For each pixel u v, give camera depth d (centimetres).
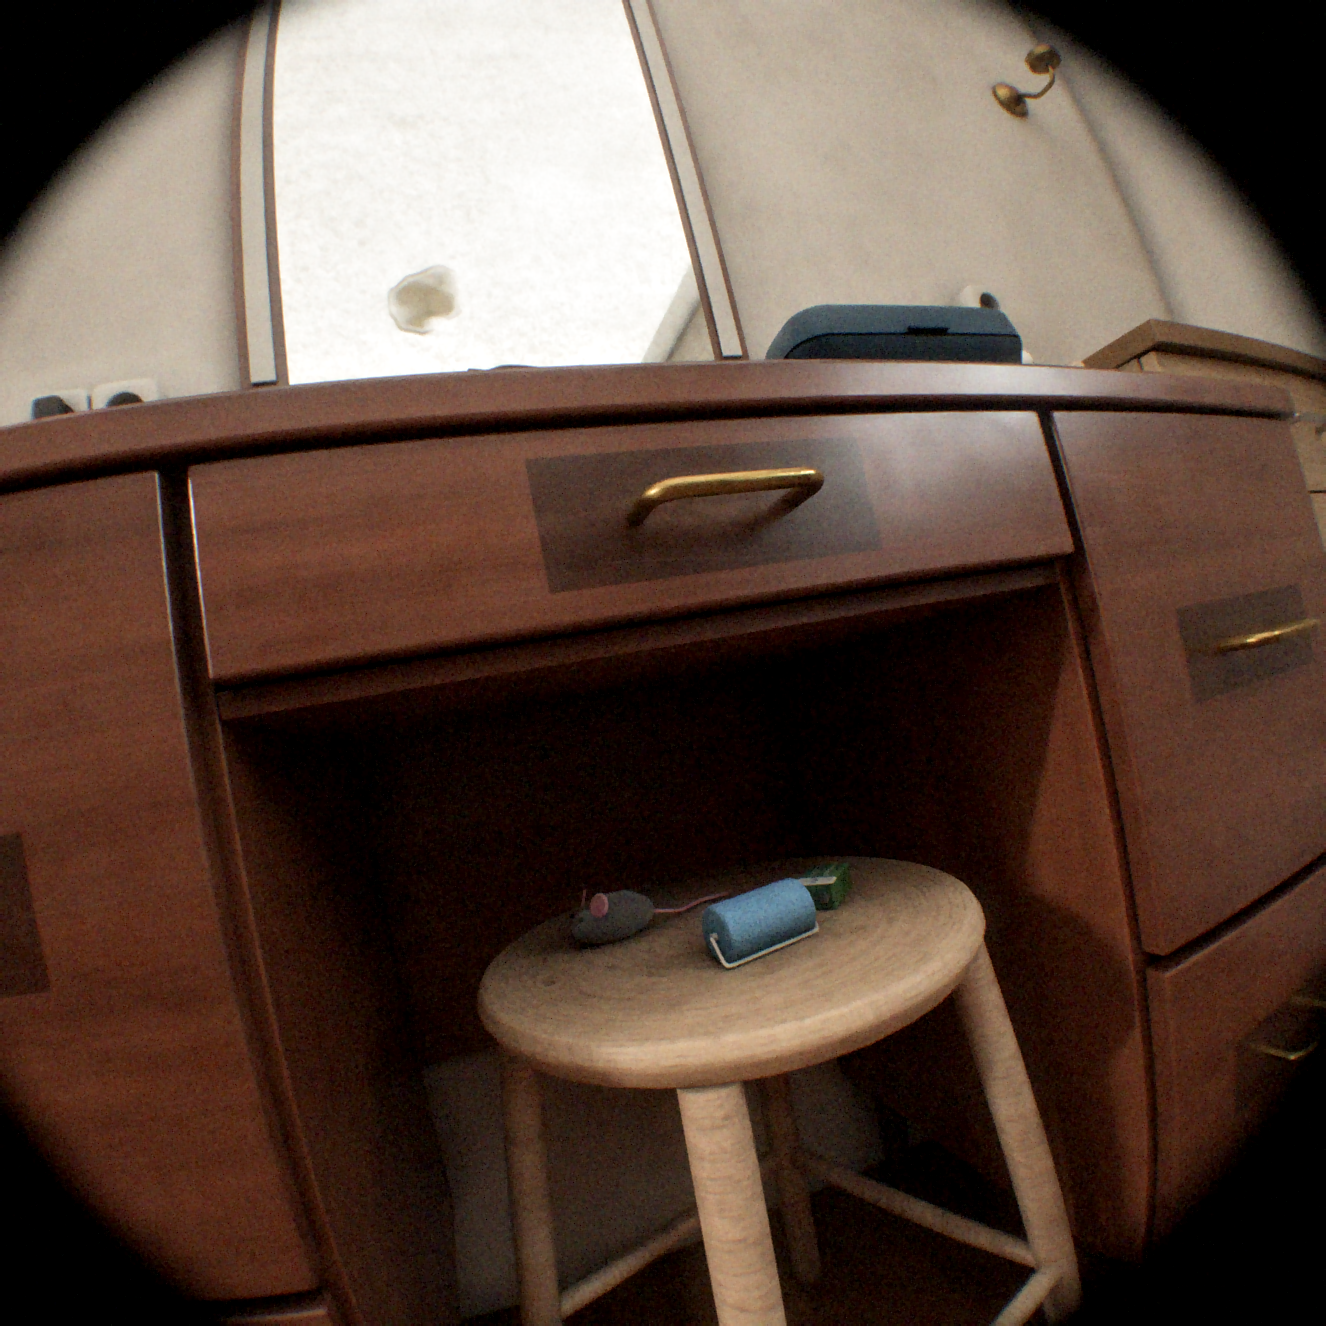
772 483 28.2
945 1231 45.0
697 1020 29.7
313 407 26.1
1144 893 36.8
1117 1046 38.7
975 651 46.6
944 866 53.3
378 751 64.8
